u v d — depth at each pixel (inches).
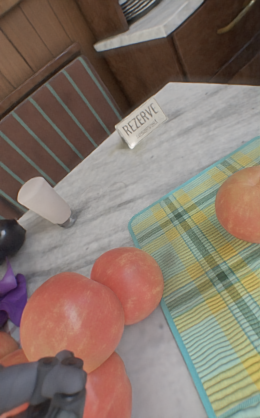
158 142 18.57
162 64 28.25
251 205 8.07
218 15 26.02
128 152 19.83
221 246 10.56
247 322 8.23
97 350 6.07
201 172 14.04
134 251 9.52
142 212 14.32
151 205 14.33
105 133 40.12
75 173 22.07
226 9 26.33
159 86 32.38
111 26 30.96
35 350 5.87
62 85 33.84
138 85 36.38
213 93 19.20
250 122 14.91
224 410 7.28
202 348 8.40
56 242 16.85
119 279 8.49
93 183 19.44
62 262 15.21
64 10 32.62
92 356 6.02
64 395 3.48
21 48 31.56
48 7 31.62
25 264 17.00
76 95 35.41
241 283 9.19
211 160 14.48
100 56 37.92
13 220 18.03
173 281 10.62
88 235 15.64
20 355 8.93
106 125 39.69
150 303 8.73
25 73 33.02
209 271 10.12
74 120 36.65
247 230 8.45
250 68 32.56
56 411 3.27
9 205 36.67
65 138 36.94
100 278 8.90
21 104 32.35
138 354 9.47
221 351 8.06
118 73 38.12
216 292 9.44
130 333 10.20
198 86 21.15
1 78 31.68
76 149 38.51
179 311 9.67
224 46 28.38
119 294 8.38
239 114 15.94
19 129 33.04
